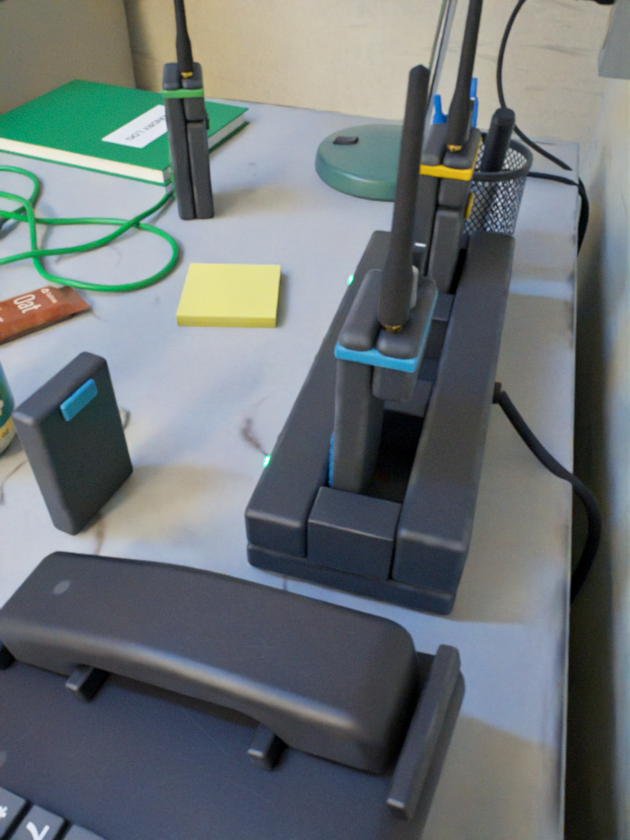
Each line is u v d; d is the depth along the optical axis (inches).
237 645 9.61
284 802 9.18
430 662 10.28
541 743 12.23
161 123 30.91
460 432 14.41
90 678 11.18
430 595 13.51
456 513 12.85
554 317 21.67
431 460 13.82
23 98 36.51
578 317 32.33
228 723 10.30
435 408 14.94
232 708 9.44
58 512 14.73
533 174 28.35
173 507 16.00
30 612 11.31
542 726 12.44
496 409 18.55
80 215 26.14
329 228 25.62
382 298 10.84
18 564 14.82
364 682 8.93
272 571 14.53
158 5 43.93
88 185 27.99
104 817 9.62
